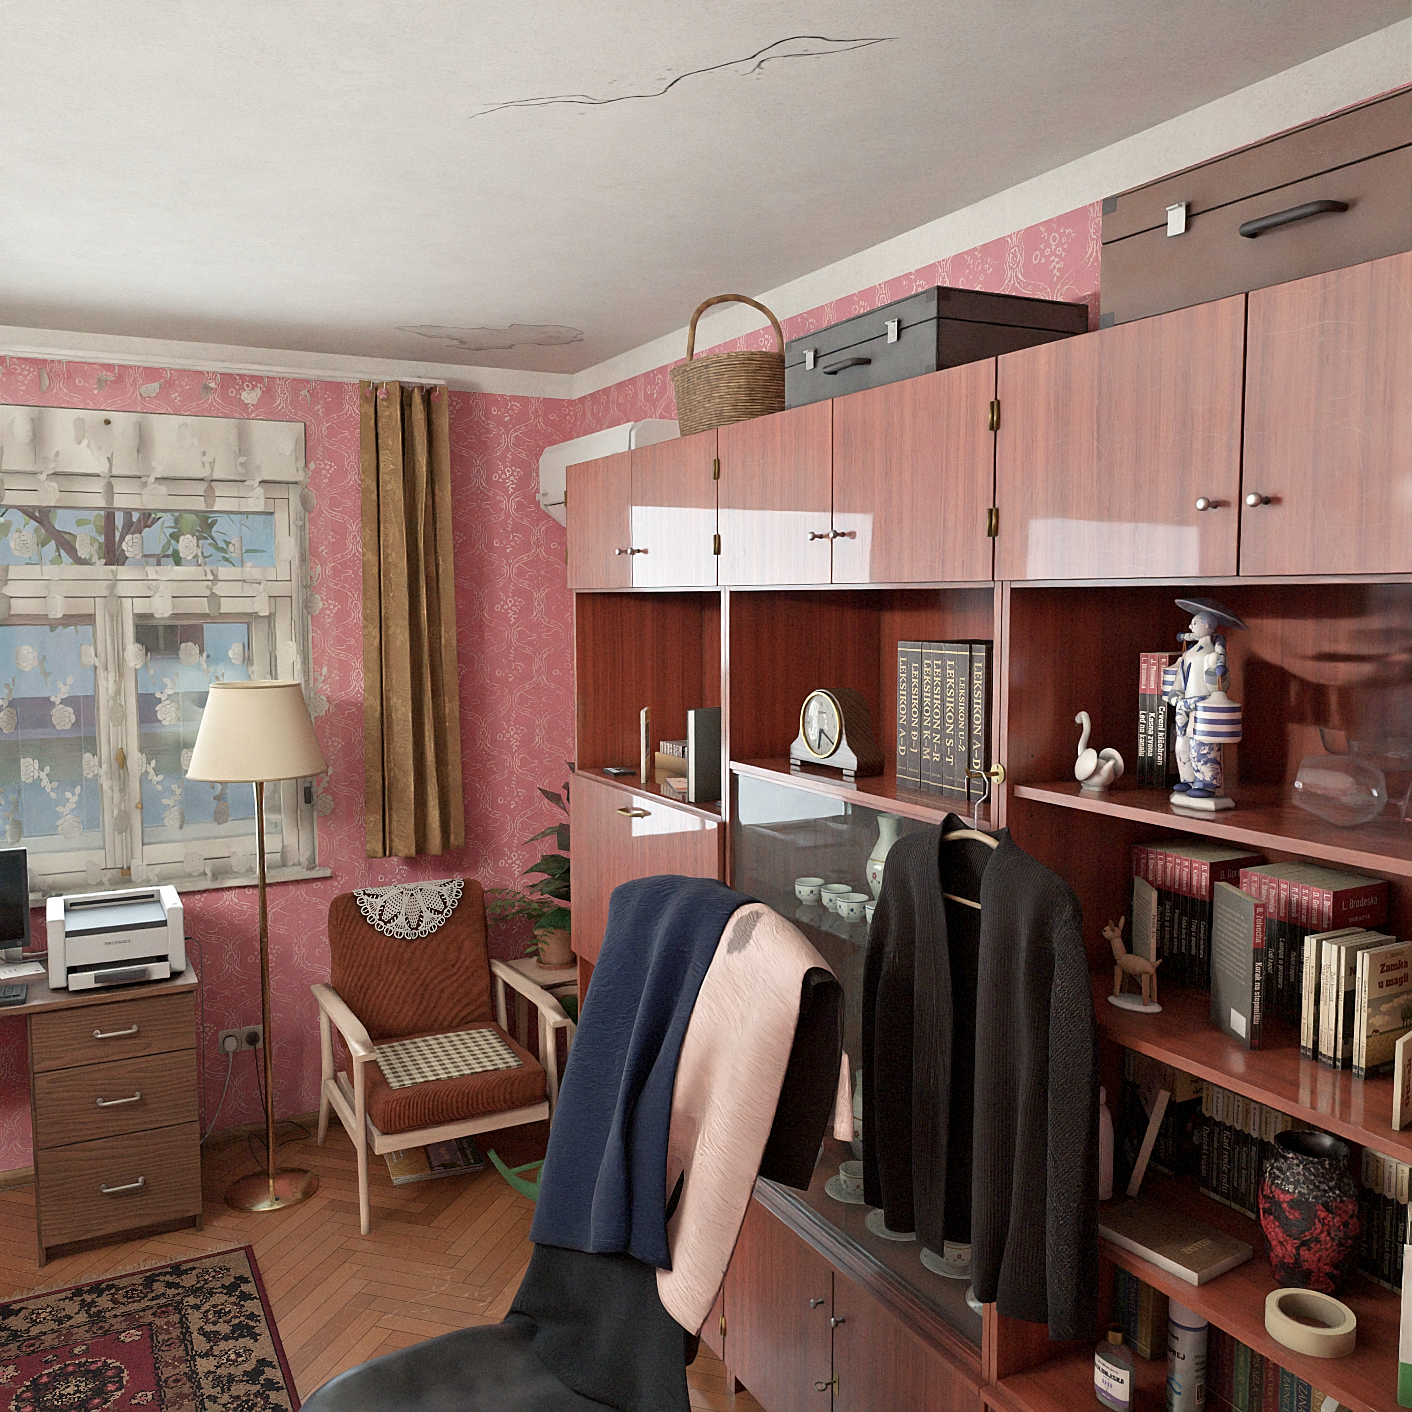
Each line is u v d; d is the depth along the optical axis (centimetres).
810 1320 249.4
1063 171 234.4
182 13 172.4
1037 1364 204.4
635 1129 206.3
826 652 281.3
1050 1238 176.0
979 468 192.1
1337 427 138.8
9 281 317.8
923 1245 203.4
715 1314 286.7
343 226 271.6
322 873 420.5
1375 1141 141.6
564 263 302.3
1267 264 150.7
